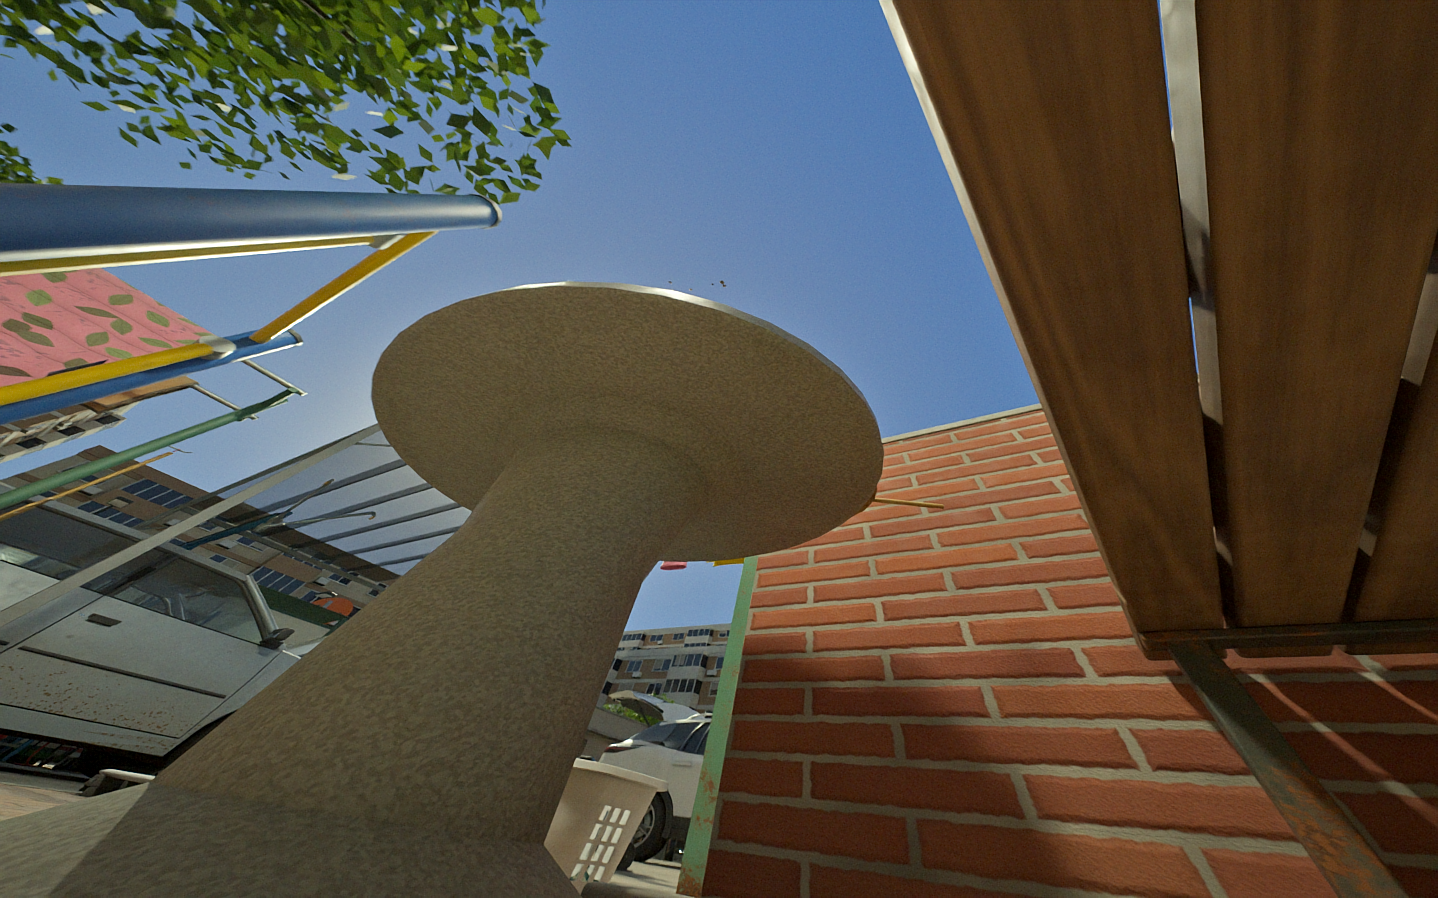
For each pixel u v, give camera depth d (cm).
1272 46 17.1
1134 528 38.7
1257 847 42.4
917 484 109.7
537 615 40.3
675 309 53.7
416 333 60.9
